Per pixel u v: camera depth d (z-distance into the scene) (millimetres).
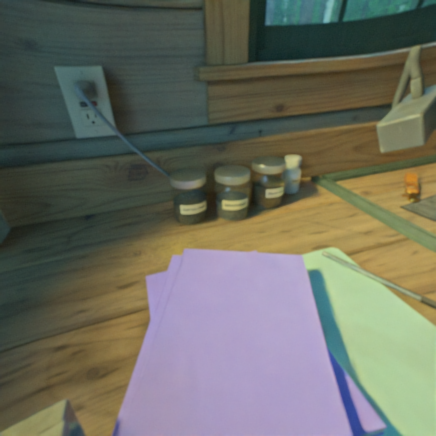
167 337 273
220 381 235
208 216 555
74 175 529
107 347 311
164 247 468
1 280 414
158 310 313
